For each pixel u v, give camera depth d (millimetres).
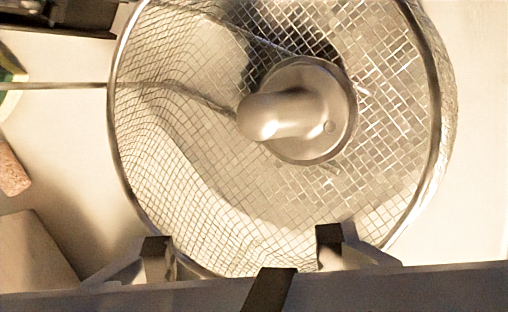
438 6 426
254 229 488
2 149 579
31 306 191
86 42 547
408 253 451
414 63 436
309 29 464
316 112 437
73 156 566
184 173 520
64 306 190
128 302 188
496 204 423
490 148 421
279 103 388
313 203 467
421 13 381
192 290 191
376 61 446
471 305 172
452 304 173
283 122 389
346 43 454
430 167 342
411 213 349
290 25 470
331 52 459
